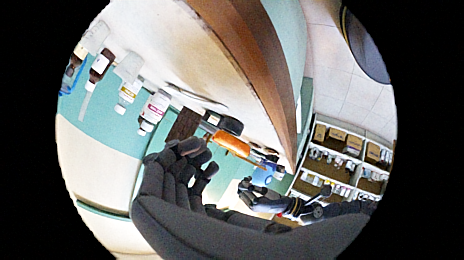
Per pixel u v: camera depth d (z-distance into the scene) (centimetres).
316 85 87.0
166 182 6.7
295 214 18.0
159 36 5.3
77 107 16.1
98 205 23.4
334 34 30.7
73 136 15.1
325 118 113.7
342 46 33.1
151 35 5.3
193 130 30.1
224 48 5.2
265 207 20.5
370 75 18.2
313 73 77.5
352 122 81.3
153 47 7.0
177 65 9.0
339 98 75.5
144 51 8.2
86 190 18.4
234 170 112.3
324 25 30.8
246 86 7.6
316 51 55.6
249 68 5.6
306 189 111.6
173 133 29.7
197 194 10.1
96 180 26.5
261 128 15.0
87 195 17.9
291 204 19.9
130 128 42.1
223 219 7.1
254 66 5.3
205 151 11.4
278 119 9.6
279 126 10.9
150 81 21.9
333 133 100.7
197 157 11.1
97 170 28.0
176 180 9.0
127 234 36.3
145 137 49.1
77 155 17.1
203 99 15.9
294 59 18.5
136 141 45.7
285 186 131.7
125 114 38.8
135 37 5.8
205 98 15.0
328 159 101.4
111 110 32.7
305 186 114.4
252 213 137.0
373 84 26.5
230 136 38.5
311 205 17.5
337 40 32.7
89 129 24.1
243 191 23.8
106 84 27.4
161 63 9.9
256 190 22.1
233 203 149.4
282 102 8.0
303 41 25.8
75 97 13.8
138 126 45.2
